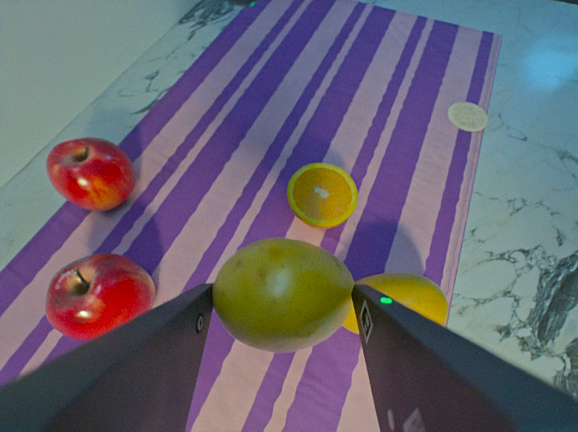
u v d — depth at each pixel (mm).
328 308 118
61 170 252
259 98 390
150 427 71
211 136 360
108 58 389
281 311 107
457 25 461
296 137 358
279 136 359
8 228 306
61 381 51
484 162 338
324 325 119
